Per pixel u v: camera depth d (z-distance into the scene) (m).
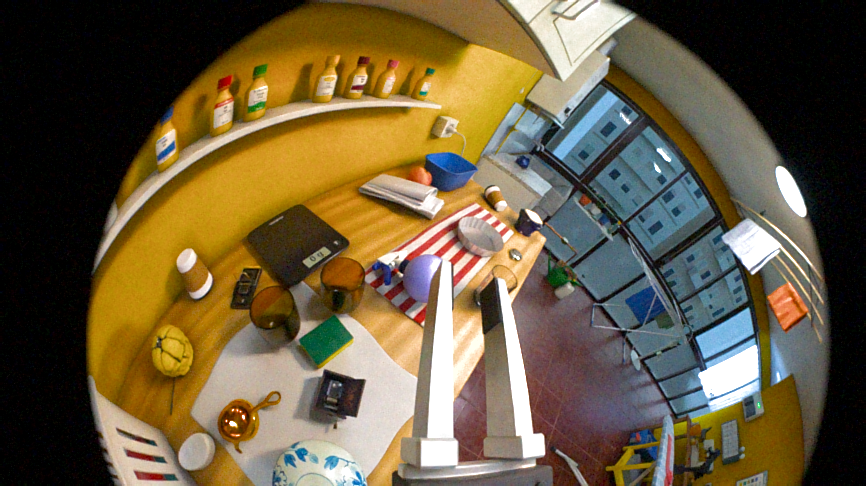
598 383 2.125
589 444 1.749
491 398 0.124
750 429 0.860
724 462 0.991
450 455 0.079
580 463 1.624
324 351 0.331
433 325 0.109
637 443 1.932
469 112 0.644
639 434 1.986
